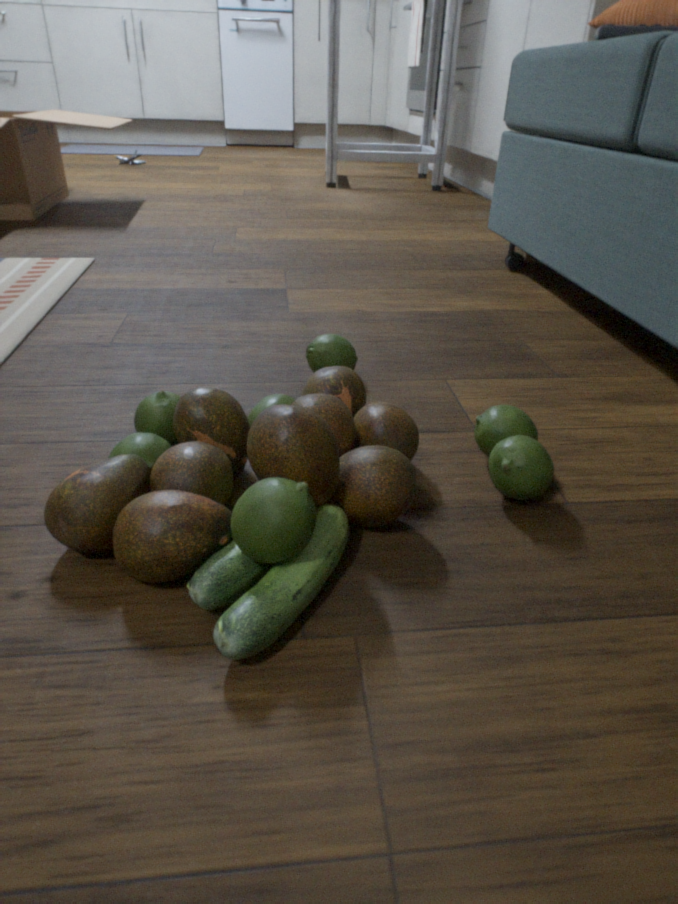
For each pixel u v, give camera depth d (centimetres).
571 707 40.5
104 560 51.5
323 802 34.6
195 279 126.1
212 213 191.0
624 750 37.9
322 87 385.0
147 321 103.1
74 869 31.3
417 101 305.6
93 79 369.9
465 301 118.5
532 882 31.4
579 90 103.4
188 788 35.1
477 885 31.2
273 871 31.5
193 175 268.4
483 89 220.0
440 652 44.1
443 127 237.1
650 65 85.4
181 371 85.7
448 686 41.6
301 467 47.1
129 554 45.6
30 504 57.9
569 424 75.4
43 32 355.5
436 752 37.4
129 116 381.9
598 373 89.6
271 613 42.2
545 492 62.3
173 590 48.7
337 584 49.8
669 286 82.3
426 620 46.7
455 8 217.6
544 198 118.6
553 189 114.8
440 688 41.4
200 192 227.1
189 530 45.8
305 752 37.2
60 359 88.1
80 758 36.4
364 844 32.7
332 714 39.5
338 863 31.9
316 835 33.1
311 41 371.8
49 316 103.8
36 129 180.0
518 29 188.5
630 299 91.3
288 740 37.8
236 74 375.5
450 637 45.4
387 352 94.2
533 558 53.4
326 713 39.5
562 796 35.3
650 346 100.0
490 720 39.4
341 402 59.7
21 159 165.5
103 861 31.6
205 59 370.8
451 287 126.7
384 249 155.0
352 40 373.8
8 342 91.3
